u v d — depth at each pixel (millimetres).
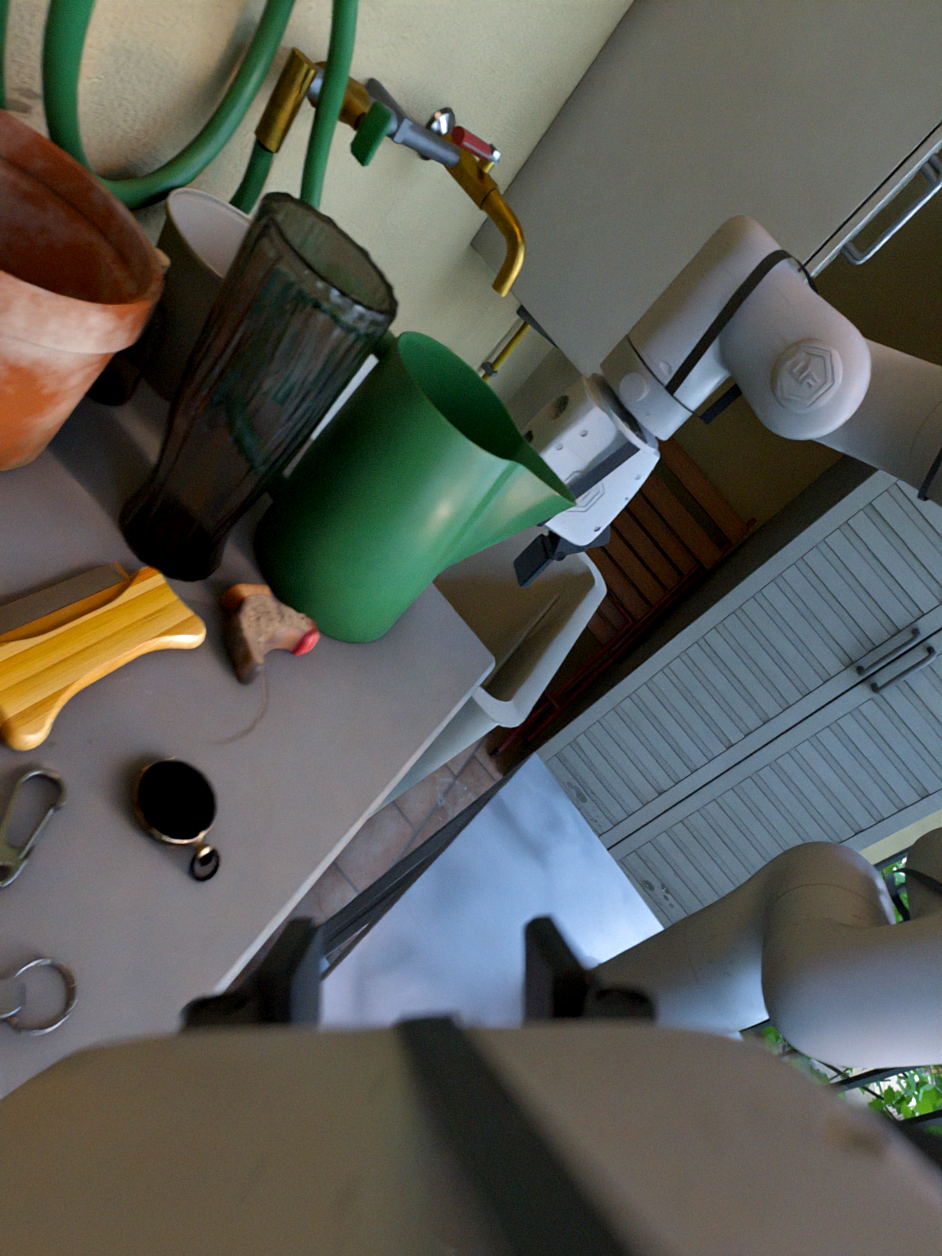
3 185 385
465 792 1941
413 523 449
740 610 1648
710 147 904
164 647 401
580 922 801
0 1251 50
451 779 1933
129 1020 291
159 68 477
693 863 1904
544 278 1033
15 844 299
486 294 1284
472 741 753
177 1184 56
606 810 1960
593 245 994
